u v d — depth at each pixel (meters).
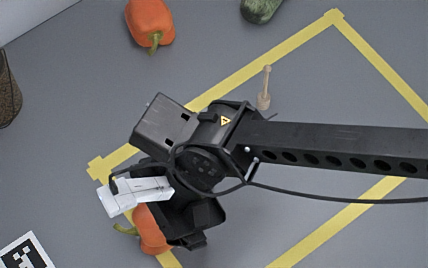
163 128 0.793
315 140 0.643
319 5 1.160
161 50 1.117
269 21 1.144
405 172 0.584
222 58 1.110
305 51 1.117
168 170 0.773
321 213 0.990
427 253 0.960
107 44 1.123
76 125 1.055
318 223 0.983
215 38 1.128
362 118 1.061
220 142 0.704
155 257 0.960
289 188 1.008
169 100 0.806
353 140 0.613
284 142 0.666
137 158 1.030
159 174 0.890
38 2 1.097
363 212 0.990
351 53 1.115
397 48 1.121
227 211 0.992
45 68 1.102
